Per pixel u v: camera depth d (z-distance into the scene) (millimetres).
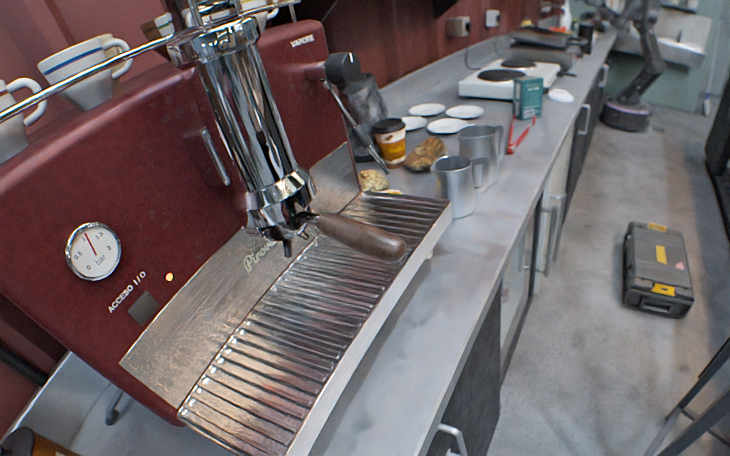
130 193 230
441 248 650
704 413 637
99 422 414
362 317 425
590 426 1406
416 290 586
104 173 199
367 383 482
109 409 412
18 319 304
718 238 2187
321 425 372
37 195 150
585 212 2277
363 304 435
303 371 376
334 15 713
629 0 2230
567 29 2626
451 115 1047
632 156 2861
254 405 357
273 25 566
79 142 168
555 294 1824
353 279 474
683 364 1584
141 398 292
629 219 2251
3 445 238
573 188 2098
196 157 277
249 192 296
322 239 529
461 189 659
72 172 172
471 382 734
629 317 1745
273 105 263
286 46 332
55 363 364
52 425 354
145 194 245
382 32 960
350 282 458
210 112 225
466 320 549
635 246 1798
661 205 2385
